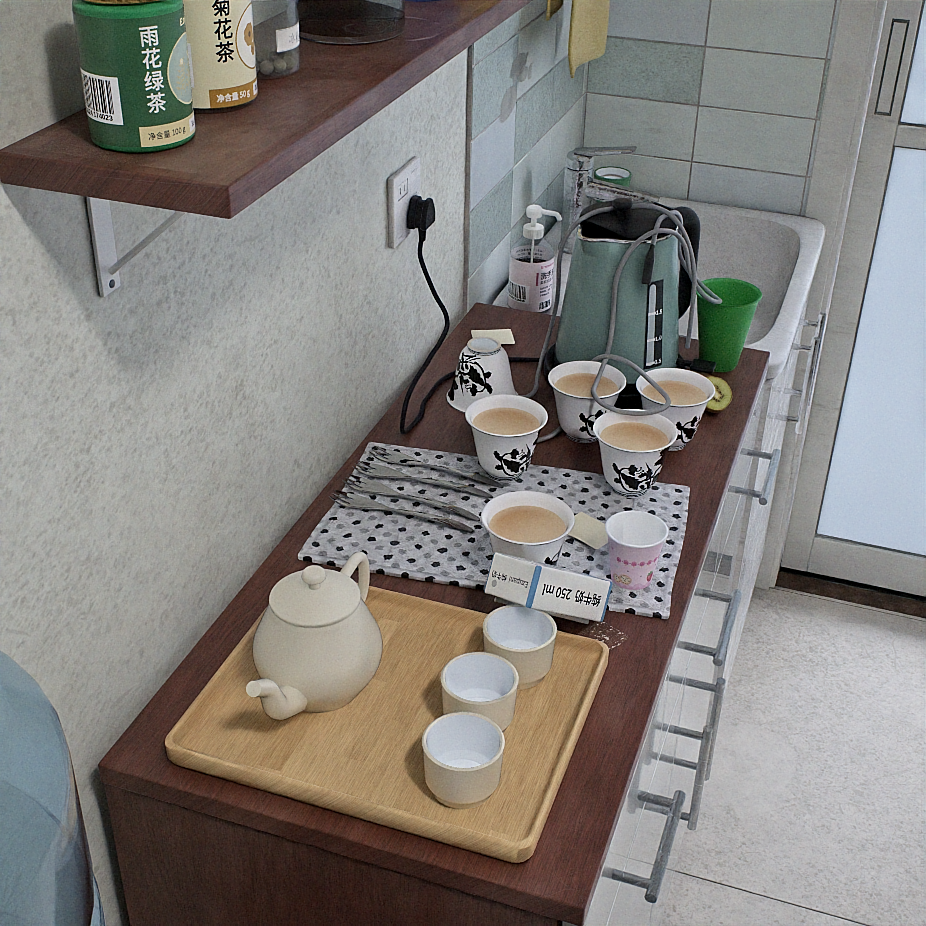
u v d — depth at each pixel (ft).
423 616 4.030
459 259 5.892
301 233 4.236
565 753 3.472
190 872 3.638
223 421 3.967
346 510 4.535
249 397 4.107
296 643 3.505
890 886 6.664
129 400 3.425
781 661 8.141
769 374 5.806
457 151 5.569
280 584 3.617
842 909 6.536
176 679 3.797
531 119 6.475
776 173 7.323
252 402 4.135
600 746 3.597
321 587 3.568
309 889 3.489
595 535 4.400
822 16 6.815
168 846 3.610
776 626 8.435
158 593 3.787
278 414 4.342
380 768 3.484
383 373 5.234
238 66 2.924
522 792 3.420
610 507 4.582
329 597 3.543
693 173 7.480
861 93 6.967
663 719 4.169
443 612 4.010
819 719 7.703
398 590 4.176
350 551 4.330
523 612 3.833
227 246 3.773
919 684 7.983
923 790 7.234
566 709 3.692
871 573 8.725
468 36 3.744
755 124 7.218
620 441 4.567
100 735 3.626
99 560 3.439
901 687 7.956
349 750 3.539
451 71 5.299
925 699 7.868
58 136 2.801
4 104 2.721
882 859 6.813
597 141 7.577
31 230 2.890
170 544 3.798
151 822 3.579
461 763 3.479
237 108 2.994
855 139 7.099
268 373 4.205
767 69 7.046
